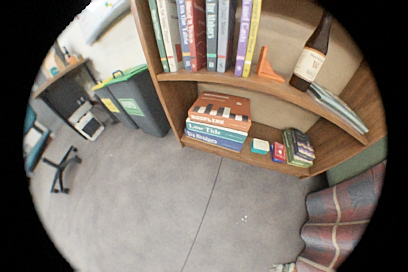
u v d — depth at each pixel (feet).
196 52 0.550
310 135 1.295
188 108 1.587
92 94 3.214
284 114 1.424
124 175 1.518
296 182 1.334
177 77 0.690
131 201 1.252
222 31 0.390
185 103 1.434
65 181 1.192
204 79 0.647
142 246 0.844
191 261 0.780
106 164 1.639
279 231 0.921
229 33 0.436
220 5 0.241
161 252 0.831
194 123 1.293
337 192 0.546
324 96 0.406
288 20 0.364
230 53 0.670
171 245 0.913
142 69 0.920
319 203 0.778
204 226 1.095
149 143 1.953
